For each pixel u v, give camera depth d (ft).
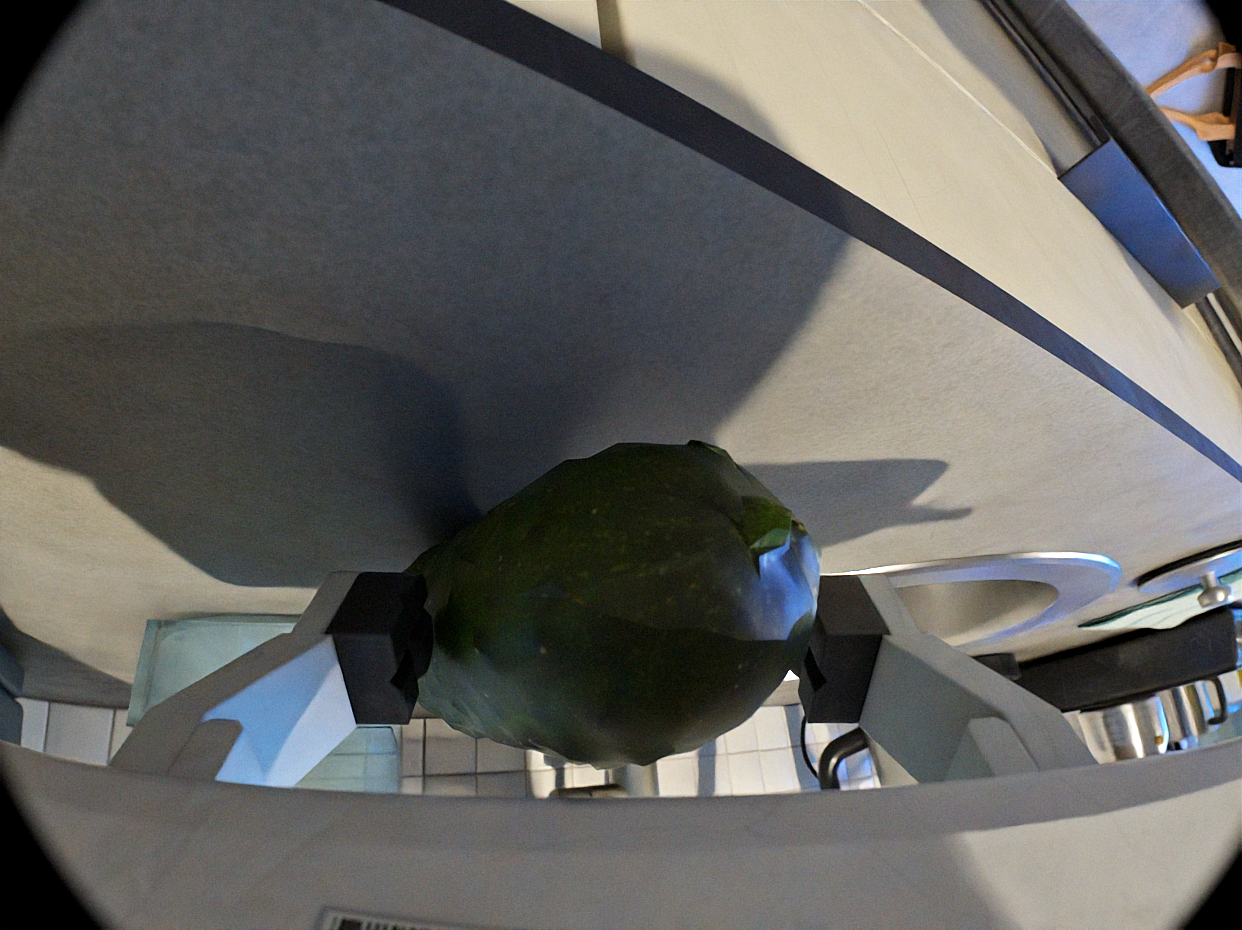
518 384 0.365
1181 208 1.653
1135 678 1.873
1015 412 0.457
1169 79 3.197
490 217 0.257
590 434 0.425
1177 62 3.112
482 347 0.332
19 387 0.311
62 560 0.539
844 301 0.327
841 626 0.292
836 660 0.293
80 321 0.276
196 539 0.520
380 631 0.279
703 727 0.257
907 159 0.449
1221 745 0.188
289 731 0.261
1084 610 1.367
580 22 0.267
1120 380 0.481
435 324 0.312
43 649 0.854
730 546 0.247
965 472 0.550
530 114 0.218
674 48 0.308
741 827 0.169
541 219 0.261
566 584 0.245
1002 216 0.546
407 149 0.225
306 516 0.498
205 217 0.237
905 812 0.173
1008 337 0.369
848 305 0.330
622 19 0.296
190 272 0.261
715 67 0.325
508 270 0.285
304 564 0.595
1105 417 0.480
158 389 0.331
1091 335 0.545
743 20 0.393
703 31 0.342
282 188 0.231
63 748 1.289
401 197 0.243
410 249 0.268
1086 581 1.037
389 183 0.237
